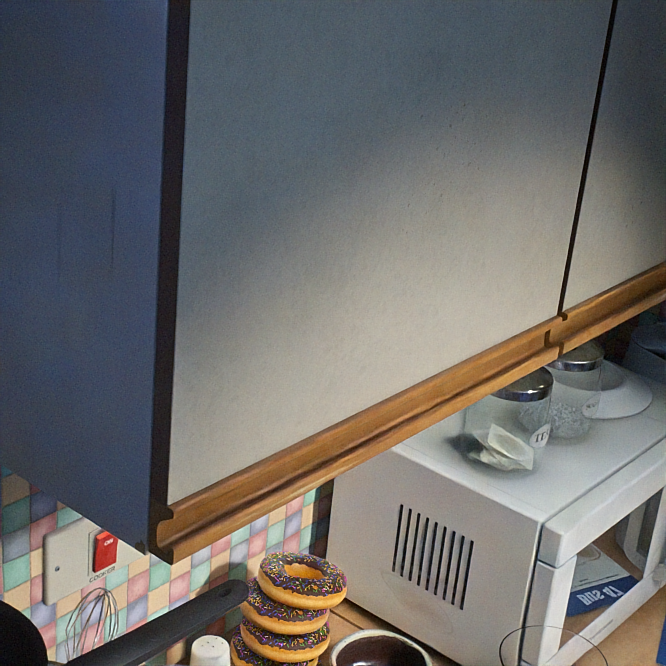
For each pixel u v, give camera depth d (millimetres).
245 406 961
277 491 1022
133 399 919
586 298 1365
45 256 943
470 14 1019
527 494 1484
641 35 1261
